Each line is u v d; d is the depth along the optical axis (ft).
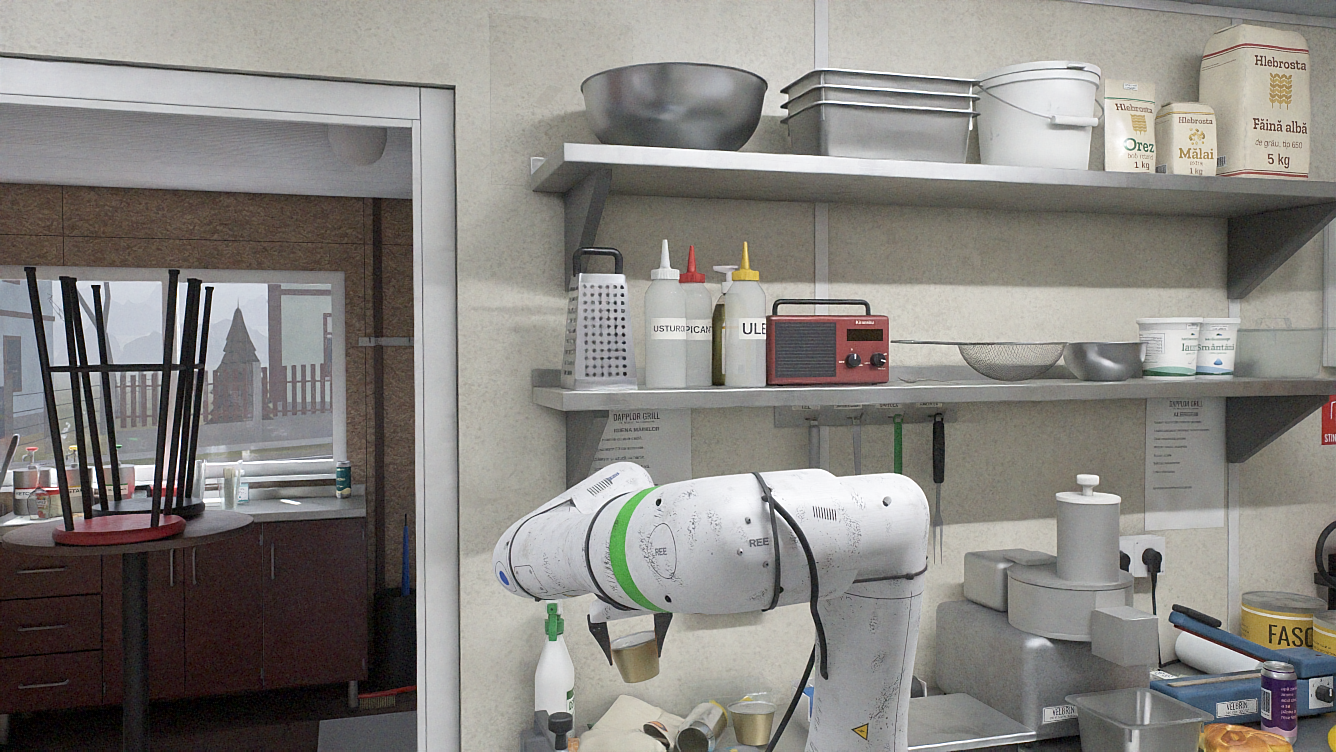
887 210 6.773
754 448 6.531
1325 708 6.312
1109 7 7.242
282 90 5.762
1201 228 7.501
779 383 5.963
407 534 15.366
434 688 6.054
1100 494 5.957
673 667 6.399
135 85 5.552
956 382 6.205
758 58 6.496
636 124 5.429
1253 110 6.721
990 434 7.025
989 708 5.677
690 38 6.365
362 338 16.058
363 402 16.097
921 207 6.845
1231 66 6.791
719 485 3.012
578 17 6.162
